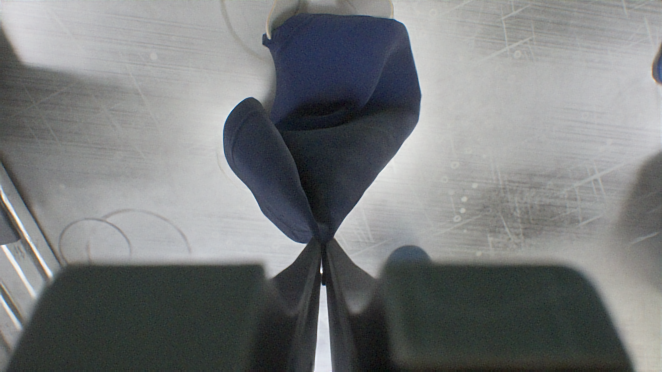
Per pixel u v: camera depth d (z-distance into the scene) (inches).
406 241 14.70
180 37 11.65
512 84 12.83
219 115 12.55
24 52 11.51
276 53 9.44
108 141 12.60
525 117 13.27
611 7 12.18
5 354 14.36
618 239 15.32
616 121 13.55
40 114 12.16
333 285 3.89
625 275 15.98
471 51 12.37
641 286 16.24
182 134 12.69
